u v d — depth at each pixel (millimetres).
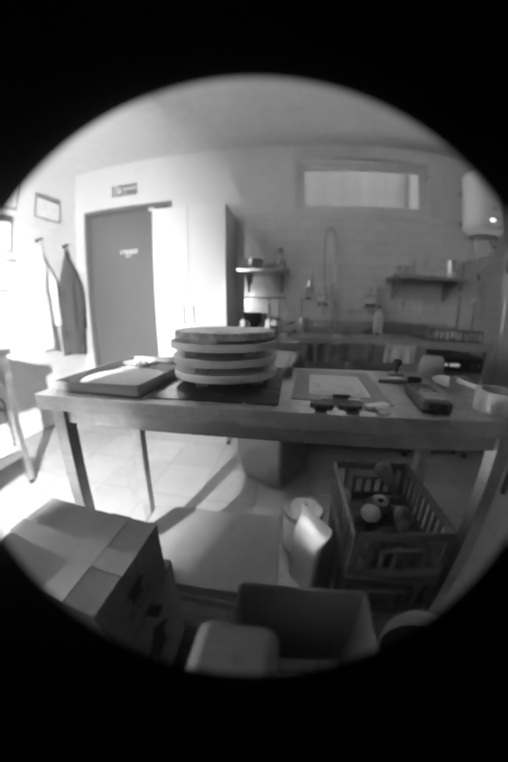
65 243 2442
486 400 515
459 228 2066
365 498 996
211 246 1992
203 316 2131
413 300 2275
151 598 498
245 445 1709
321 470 1829
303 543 770
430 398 549
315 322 2432
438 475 1721
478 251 2084
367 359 1772
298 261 2344
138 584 454
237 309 2513
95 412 608
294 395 636
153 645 482
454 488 1569
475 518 569
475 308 2206
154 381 688
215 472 1797
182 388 683
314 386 712
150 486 1134
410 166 2035
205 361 634
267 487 1647
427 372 819
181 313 2151
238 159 2195
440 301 2244
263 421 552
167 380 764
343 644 669
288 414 540
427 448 556
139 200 2398
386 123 1653
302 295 2410
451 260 2042
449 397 634
